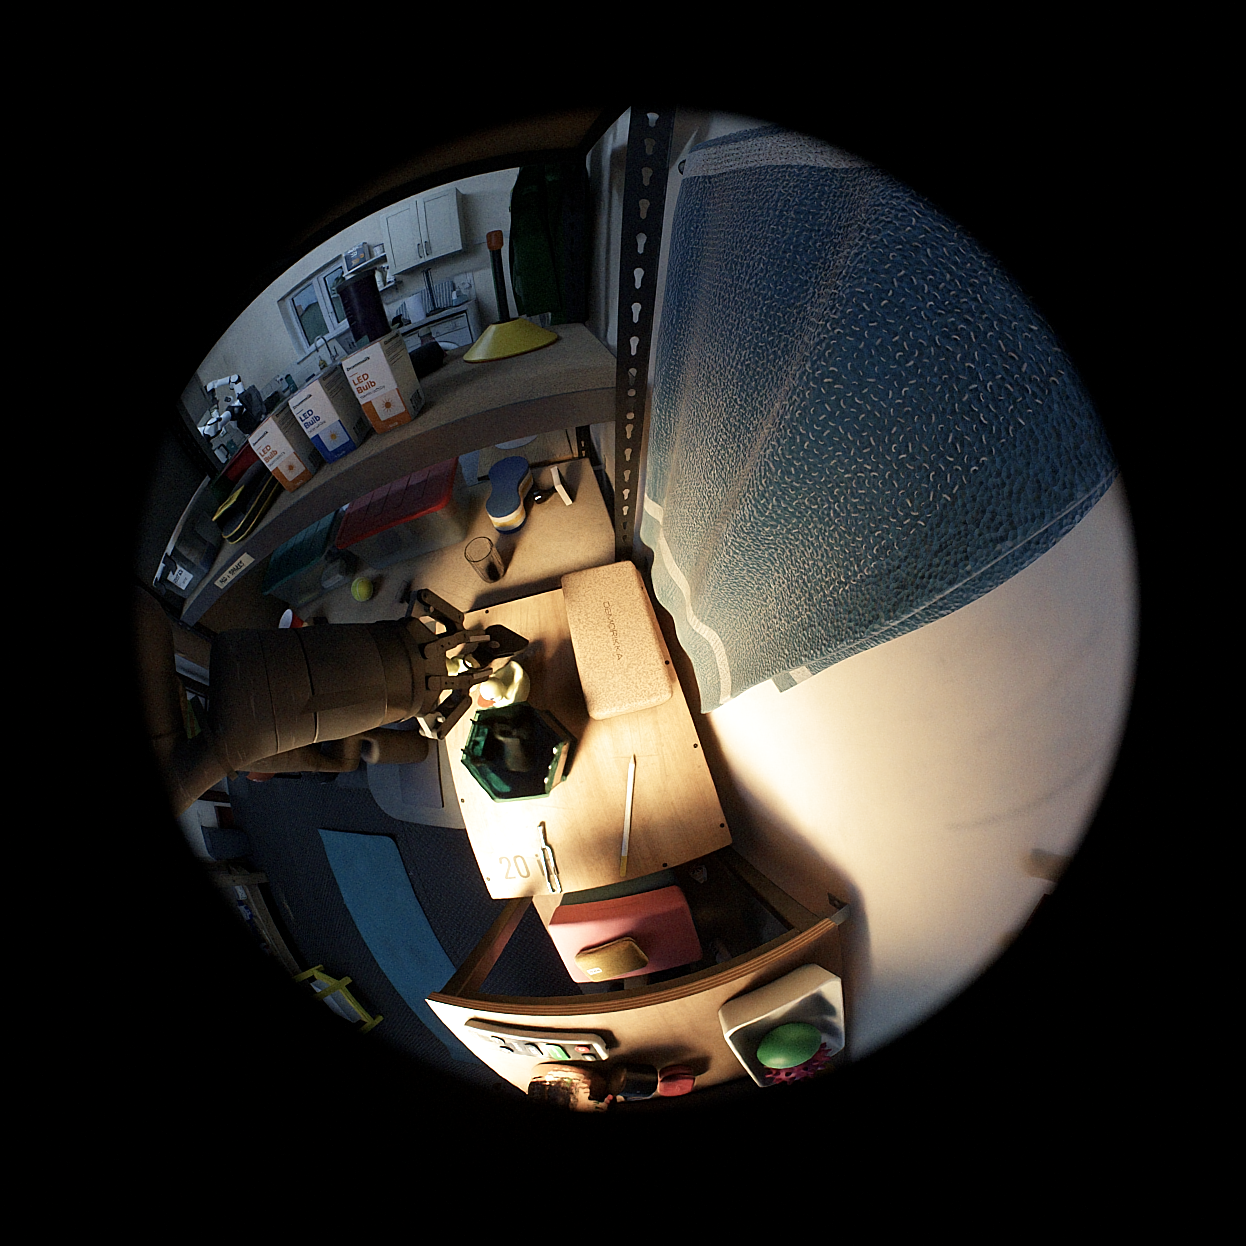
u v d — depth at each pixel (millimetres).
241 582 336
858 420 60
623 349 223
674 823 361
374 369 163
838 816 184
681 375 155
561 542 677
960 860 54
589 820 358
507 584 623
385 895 529
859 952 99
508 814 350
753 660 176
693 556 218
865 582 81
